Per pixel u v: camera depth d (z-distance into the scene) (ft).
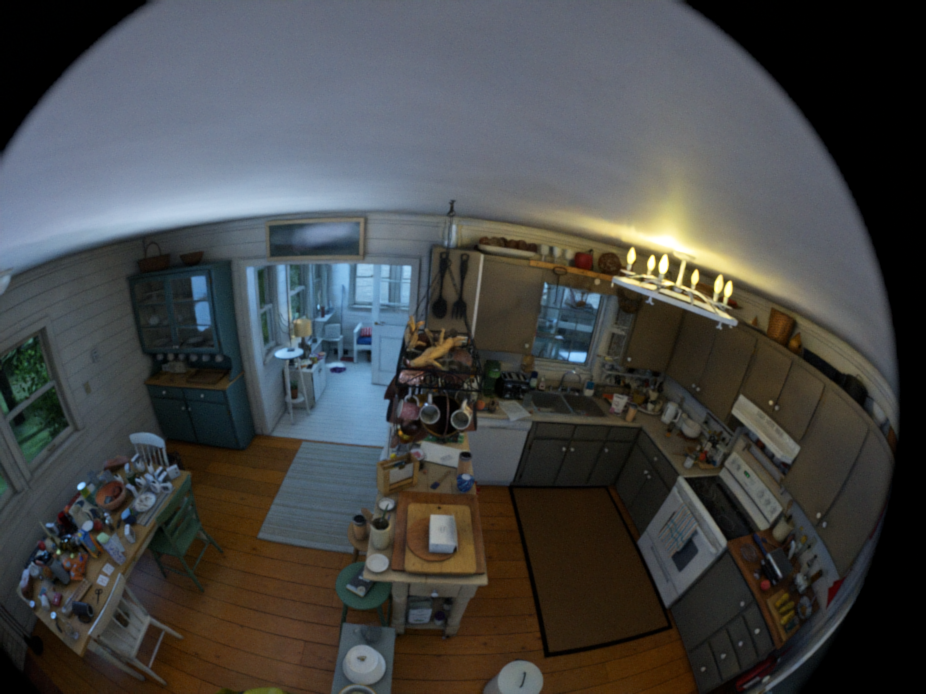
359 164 1.770
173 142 0.785
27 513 4.193
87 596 3.294
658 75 0.290
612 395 10.754
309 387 13.767
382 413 14.434
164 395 10.081
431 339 4.648
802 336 4.187
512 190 2.371
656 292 3.607
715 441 7.403
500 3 0.232
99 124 0.374
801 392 3.839
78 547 4.068
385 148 1.359
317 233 8.610
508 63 0.444
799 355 4.217
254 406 11.792
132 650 3.452
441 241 8.792
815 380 3.394
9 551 3.083
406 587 4.926
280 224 8.392
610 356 9.357
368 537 6.413
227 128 0.809
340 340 18.926
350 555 8.119
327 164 1.729
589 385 10.434
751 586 3.530
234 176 1.754
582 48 0.308
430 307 7.885
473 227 8.539
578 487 10.791
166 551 5.716
